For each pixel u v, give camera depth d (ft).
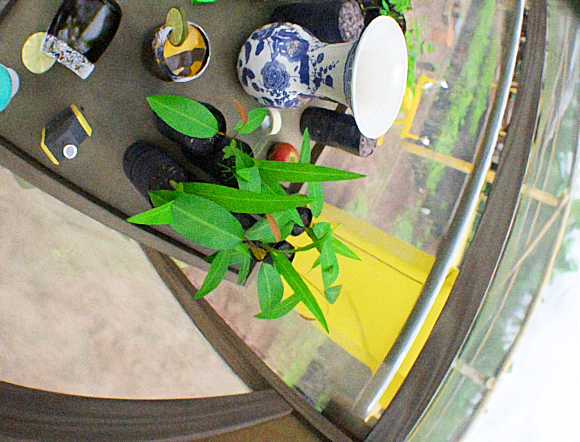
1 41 0.760
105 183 1.370
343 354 12.774
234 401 1.444
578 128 7.188
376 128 1.341
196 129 1.014
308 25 1.606
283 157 2.088
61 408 0.638
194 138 1.251
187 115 0.967
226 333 2.336
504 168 2.058
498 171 2.077
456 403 9.274
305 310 5.326
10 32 0.778
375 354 4.281
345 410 1.892
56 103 1.057
